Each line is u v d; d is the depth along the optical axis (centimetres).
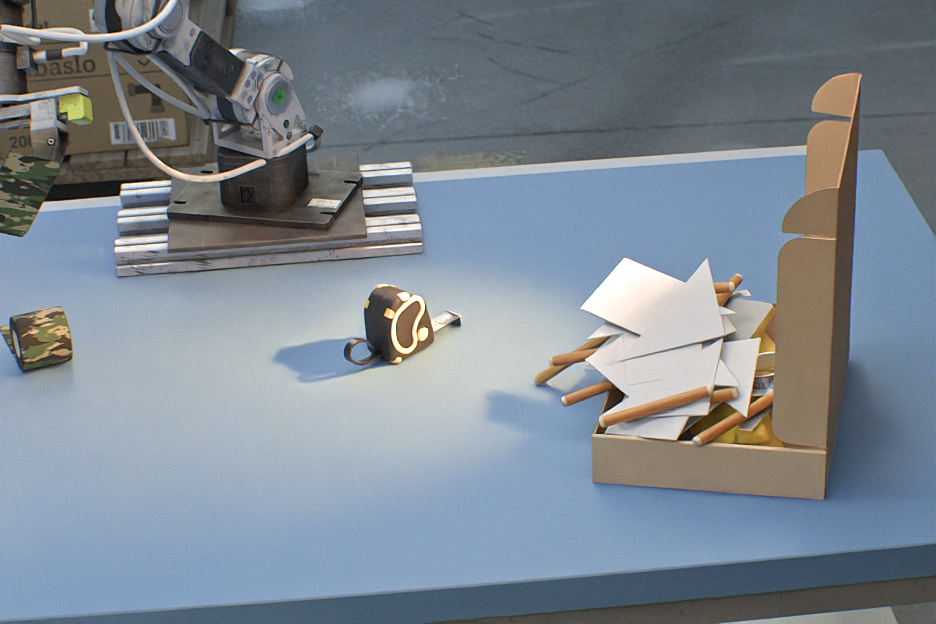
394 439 210.6
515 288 236.3
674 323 208.0
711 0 523.4
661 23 511.3
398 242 243.9
